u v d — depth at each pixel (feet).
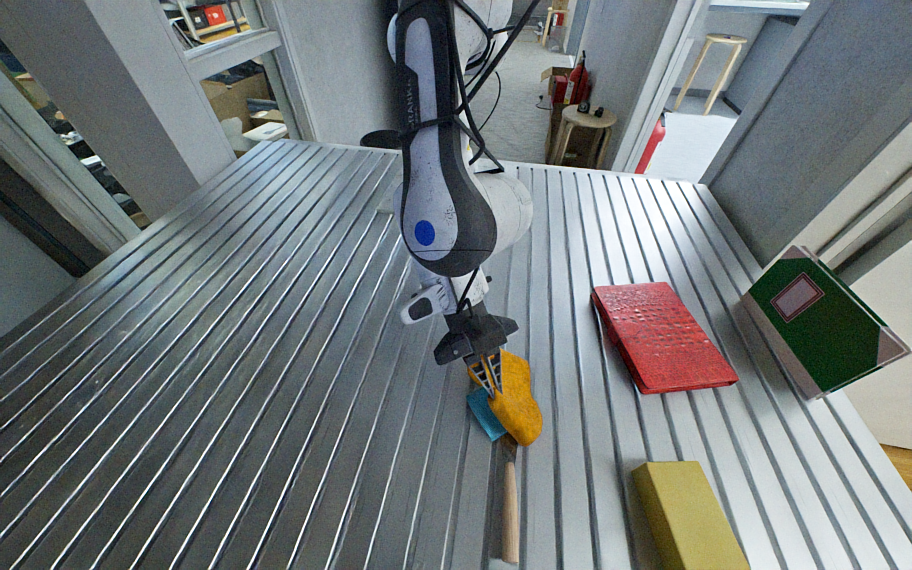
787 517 1.395
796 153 2.502
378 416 1.664
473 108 10.899
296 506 1.381
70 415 1.612
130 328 1.964
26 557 1.268
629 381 1.805
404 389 1.744
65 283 4.237
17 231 3.777
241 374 1.780
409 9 0.923
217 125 3.401
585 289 2.267
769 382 1.821
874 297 2.462
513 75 13.533
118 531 1.315
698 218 2.882
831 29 2.354
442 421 1.634
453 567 1.260
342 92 5.798
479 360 1.505
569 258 2.497
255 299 2.138
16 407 1.633
